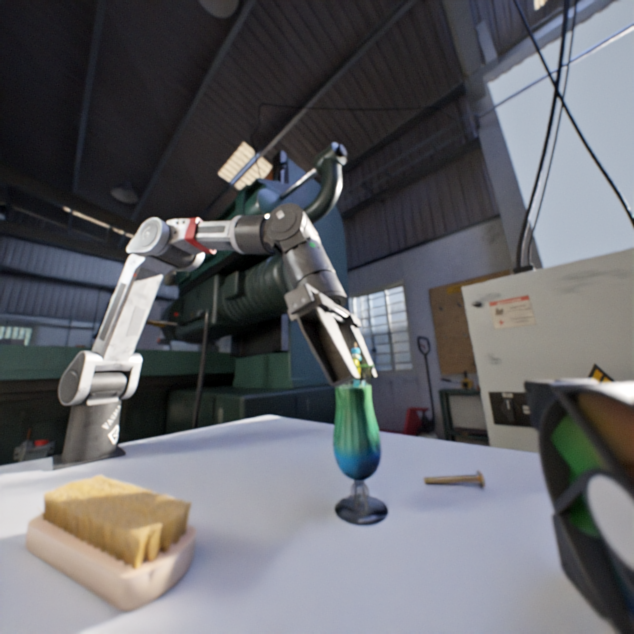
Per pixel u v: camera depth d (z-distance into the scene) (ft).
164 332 5.563
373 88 11.199
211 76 10.525
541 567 0.494
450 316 9.276
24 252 20.006
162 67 10.783
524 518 0.658
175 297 28.180
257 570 0.528
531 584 0.457
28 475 1.090
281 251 1.132
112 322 1.356
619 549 0.341
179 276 5.349
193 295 4.898
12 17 9.250
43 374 3.503
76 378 1.265
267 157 14.892
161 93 11.751
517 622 0.389
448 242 9.795
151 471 1.111
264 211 3.409
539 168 3.317
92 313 22.613
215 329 4.468
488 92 8.439
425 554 0.552
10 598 0.463
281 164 4.888
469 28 6.593
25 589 0.485
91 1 8.834
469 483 0.875
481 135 8.410
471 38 6.809
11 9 9.034
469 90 8.910
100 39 9.889
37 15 9.200
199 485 0.955
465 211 9.939
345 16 9.004
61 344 20.370
